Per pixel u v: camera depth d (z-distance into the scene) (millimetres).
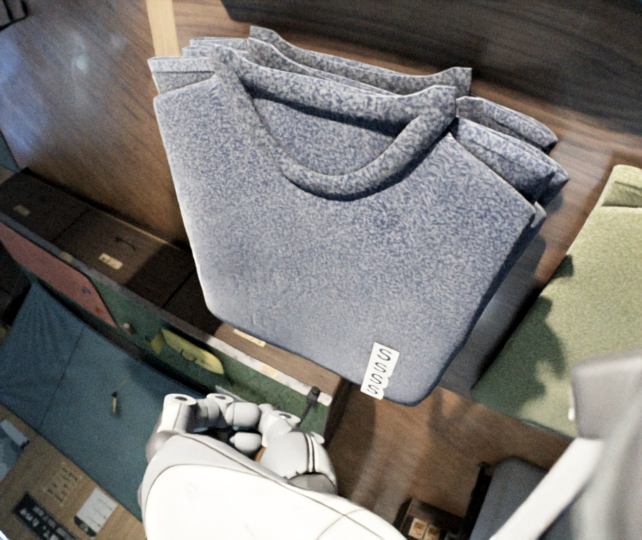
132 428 2251
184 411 191
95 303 2183
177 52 724
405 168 216
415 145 202
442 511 3384
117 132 1754
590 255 230
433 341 298
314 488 131
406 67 225
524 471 2033
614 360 72
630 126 180
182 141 277
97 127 1801
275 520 114
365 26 218
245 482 128
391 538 108
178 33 279
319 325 370
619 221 206
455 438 2260
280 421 211
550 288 264
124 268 1967
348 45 231
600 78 173
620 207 202
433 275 257
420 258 254
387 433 2653
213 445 148
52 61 1606
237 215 311
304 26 235
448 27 196
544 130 203
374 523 113
